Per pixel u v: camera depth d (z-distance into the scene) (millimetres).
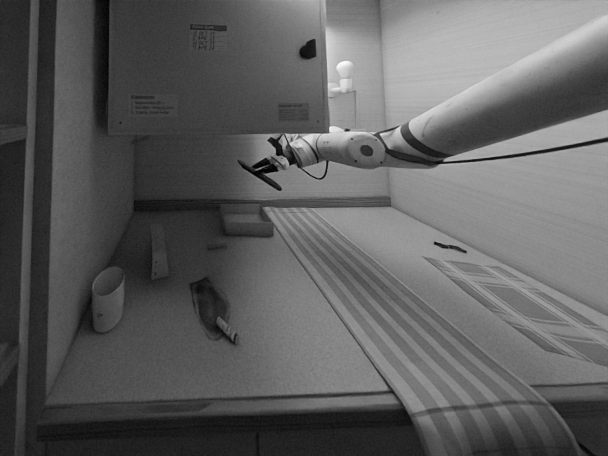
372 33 874
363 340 362
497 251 553
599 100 230
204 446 296
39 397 295
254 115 448
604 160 412
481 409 280
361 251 575
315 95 454
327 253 569
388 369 322
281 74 454
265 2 462
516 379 307
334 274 500
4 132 254
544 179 480
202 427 277
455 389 297
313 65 457
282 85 453
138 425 275
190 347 355
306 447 299
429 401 286
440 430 268
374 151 445
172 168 825
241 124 446
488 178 569
